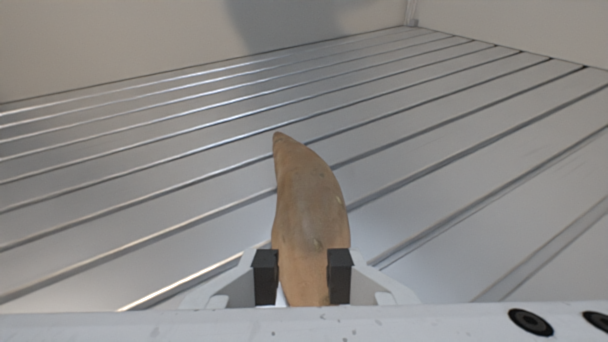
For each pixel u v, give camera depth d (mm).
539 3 474
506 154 272
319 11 598
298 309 60
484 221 208
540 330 54
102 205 240
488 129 310
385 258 200
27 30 396
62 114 395
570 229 212
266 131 336
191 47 516
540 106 347
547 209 214
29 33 398
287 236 151
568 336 53
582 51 447
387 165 266
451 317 57
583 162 257
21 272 191
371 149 290
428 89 403
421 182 245
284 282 147
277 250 105
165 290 177
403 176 253
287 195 172
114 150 311
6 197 254
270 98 402
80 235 214
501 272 175
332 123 336
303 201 162
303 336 52
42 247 207
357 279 92
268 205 231
